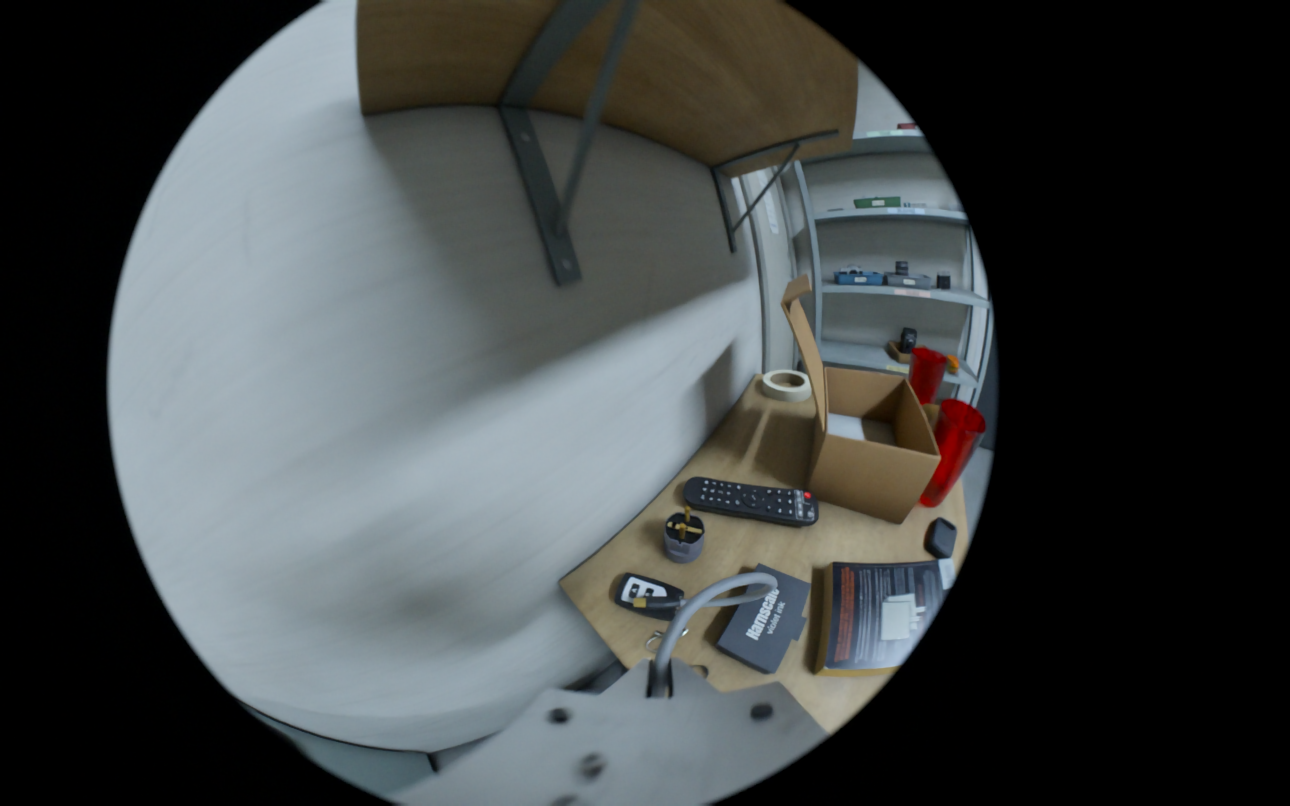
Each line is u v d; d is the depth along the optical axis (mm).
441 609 167
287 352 94
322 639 101
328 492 114
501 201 144
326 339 106
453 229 133
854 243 589
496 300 157
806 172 618
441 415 150
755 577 98
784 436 297
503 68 82
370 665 126
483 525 178
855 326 756
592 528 251
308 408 105
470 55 64
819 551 135
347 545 122
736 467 294
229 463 72
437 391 146
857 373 206
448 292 140
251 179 51
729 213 322
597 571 235
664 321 256
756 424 351
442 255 133
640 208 212
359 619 124
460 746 232
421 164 111
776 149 187
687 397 311
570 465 216
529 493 197
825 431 167
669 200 236
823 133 106
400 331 129
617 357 224
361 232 104
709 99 119
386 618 138
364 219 103
